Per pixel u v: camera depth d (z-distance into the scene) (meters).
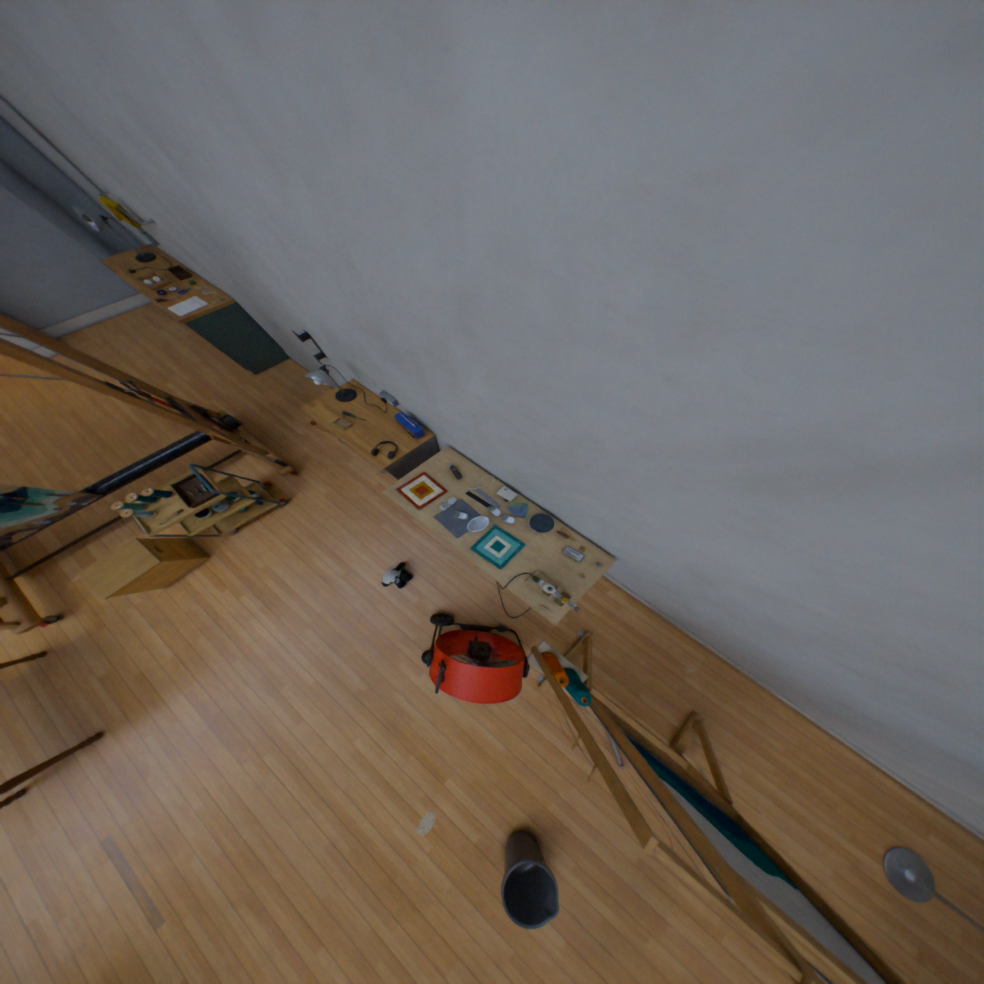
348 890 1.740
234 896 1.717
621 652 2.294
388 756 1.996
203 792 1.895
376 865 1.785
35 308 3.191
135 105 0.894
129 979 1.584
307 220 0.830
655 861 1.828
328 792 1.913
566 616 2.389
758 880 1.039
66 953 1.613
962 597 0.525
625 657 2.281
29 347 3.185
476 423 1.359
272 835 1.824
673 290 0.407
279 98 0.548
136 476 2.219
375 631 2.303
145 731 2.012
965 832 1.925
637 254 0.398
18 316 3.158
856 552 0.591
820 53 0.218
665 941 1.695
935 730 1.037
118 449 2.889
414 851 1.814
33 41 0.960
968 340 0.285
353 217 0.697
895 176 0.239
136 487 2.733
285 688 2.135
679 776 1.615
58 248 2.980
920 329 0.298
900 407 0.359
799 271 0.317
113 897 1.701
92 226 2.460
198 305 2.542
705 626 1.838
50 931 1.643
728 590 1.148
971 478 0.374
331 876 1.761
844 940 1.078
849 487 0.485
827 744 2.095
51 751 1.955
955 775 1.282
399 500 1.901
